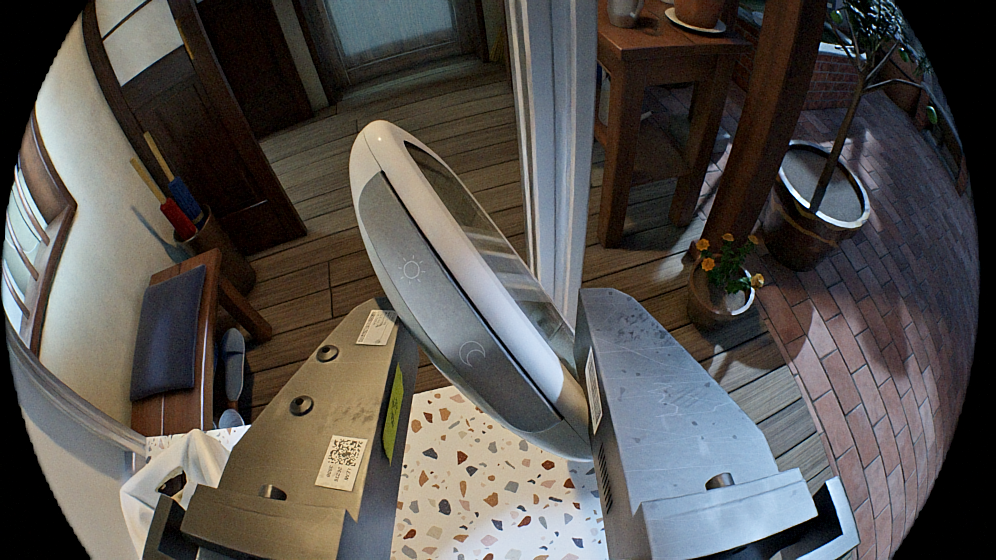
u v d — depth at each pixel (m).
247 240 1.665
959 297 1.132
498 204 1.733
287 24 1.862
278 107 2.167
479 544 0.357
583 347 0.121
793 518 0.053
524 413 0.111
